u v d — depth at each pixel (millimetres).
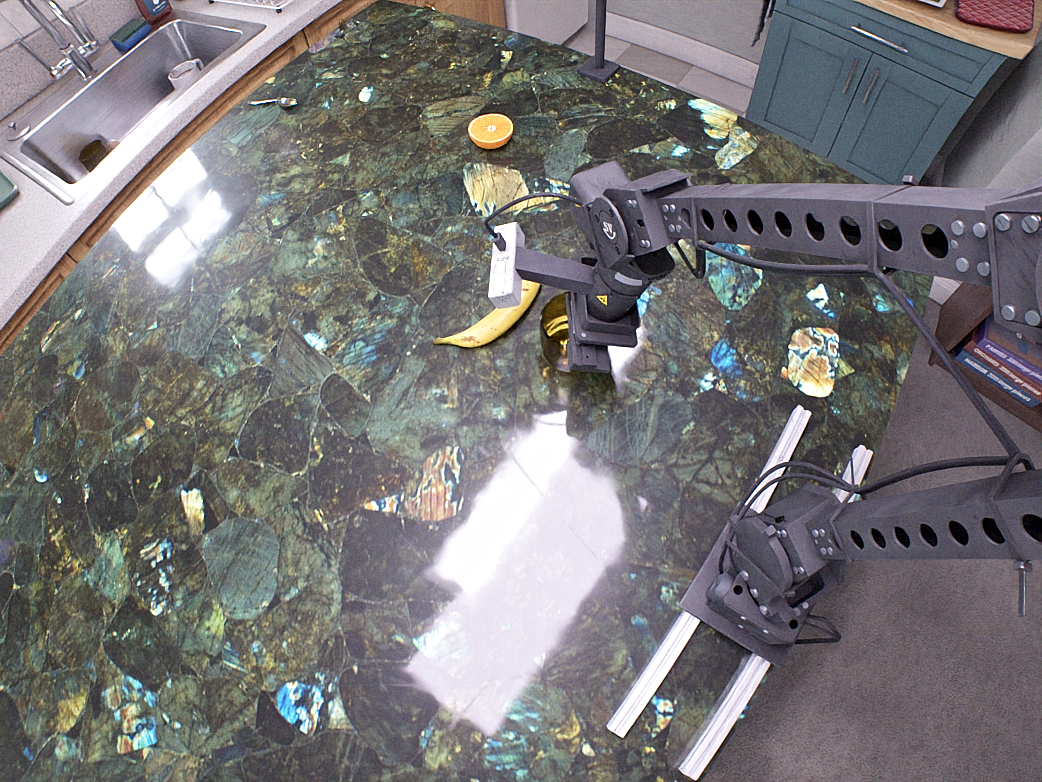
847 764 1213
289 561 667
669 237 446
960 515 246
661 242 446
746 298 774
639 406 721
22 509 710
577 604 631
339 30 1120
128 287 862
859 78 1501
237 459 724
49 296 968
